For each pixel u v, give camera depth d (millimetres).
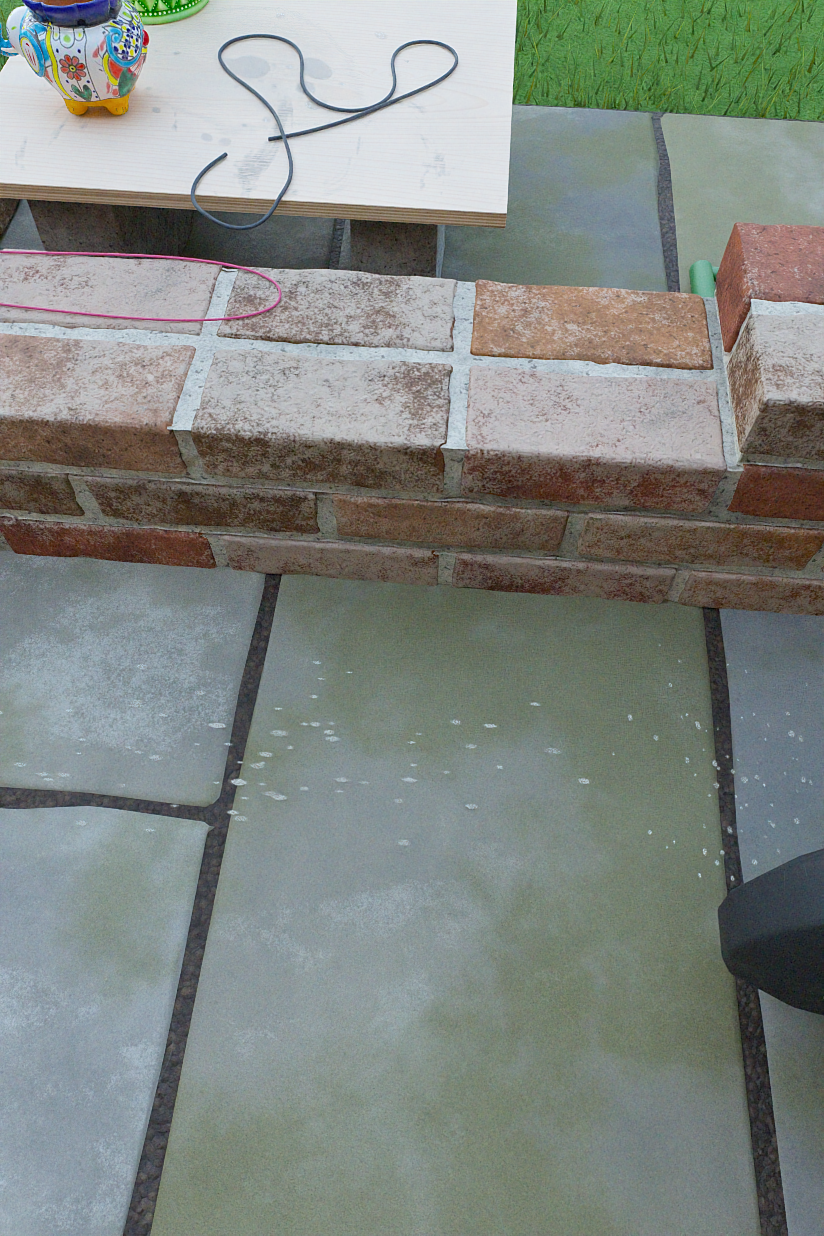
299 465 792
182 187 918
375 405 779
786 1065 708
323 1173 668
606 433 764
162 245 1145
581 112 1412
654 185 1314
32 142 957
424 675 887
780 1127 687
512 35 1081
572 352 816
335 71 1036
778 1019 726
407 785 827
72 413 771
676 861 792
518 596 936
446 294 856
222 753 844
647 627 918
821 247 772
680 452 755
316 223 1261
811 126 1396
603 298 855
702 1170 670
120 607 926
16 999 729
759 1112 695
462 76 1032
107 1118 685
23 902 769
